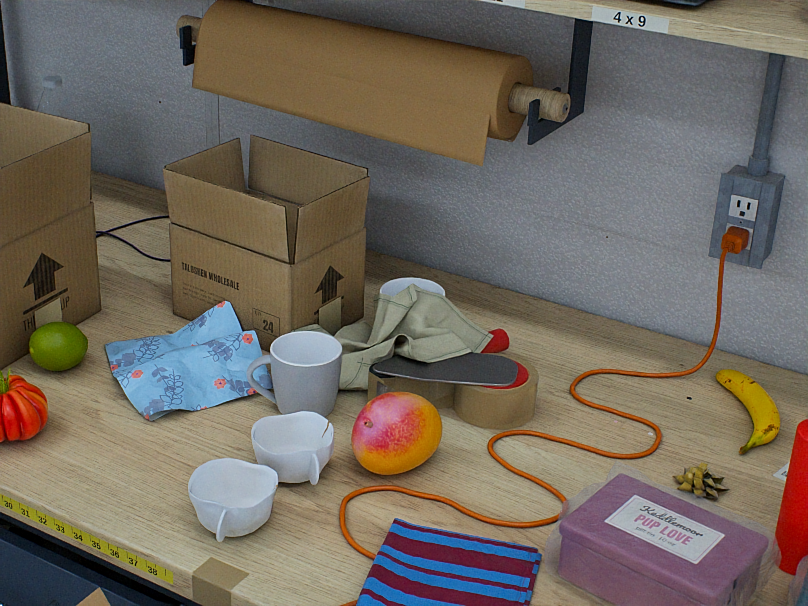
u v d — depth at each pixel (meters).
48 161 1.595
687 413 1.594
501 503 1.411
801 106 1.588
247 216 1.617
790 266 1.672
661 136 1.698
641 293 1.800
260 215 1.603
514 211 1.858
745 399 1.598
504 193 1.856
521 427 1.551
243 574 1.286
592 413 1.586
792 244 1.659
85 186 1.678
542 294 1.886
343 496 1.412
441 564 1.306
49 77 2.034
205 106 2.087
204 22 1.768
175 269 1.740
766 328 1.722
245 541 1.334
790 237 1.657
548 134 1.783
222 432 1.517
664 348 1.743
